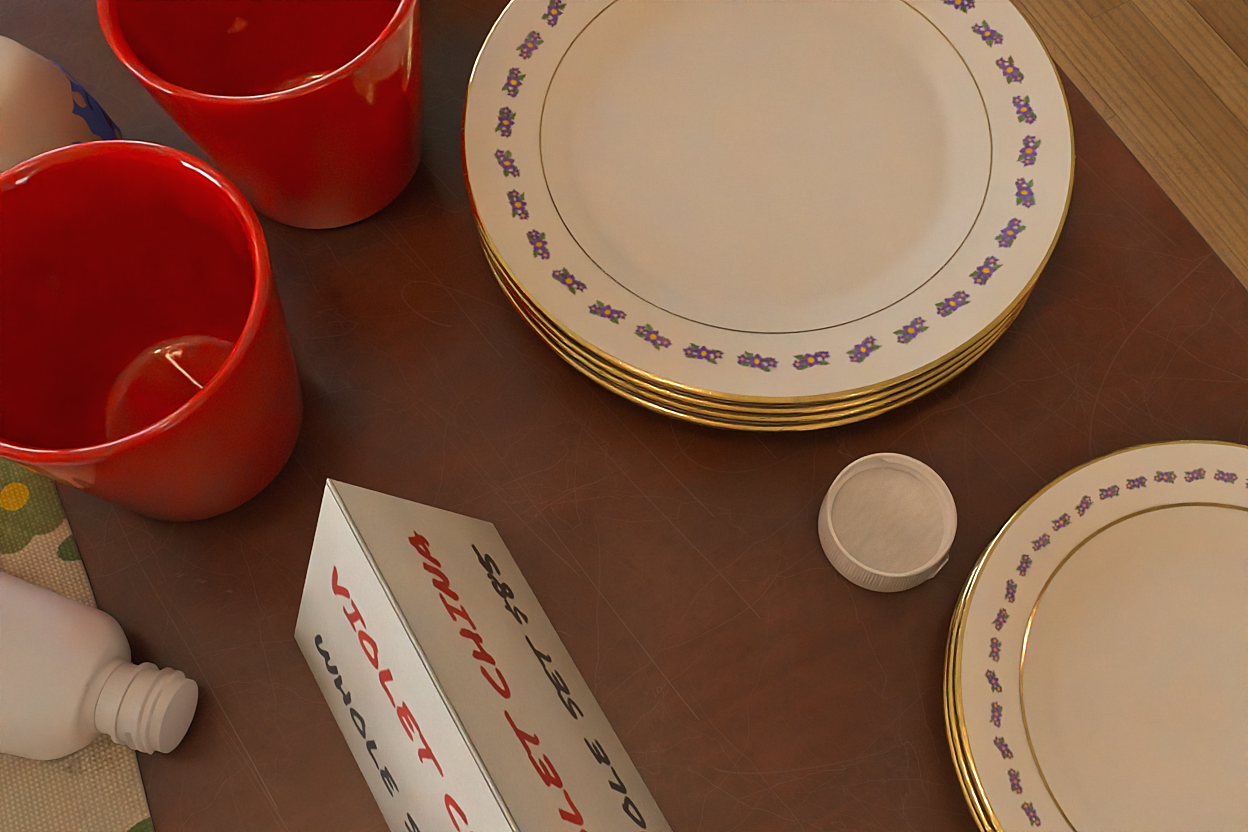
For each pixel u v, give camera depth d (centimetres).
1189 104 137.5
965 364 39.4
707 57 43.2
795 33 43.6
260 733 36.8
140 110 46.0
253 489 38.9
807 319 38.7
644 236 40.4
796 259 39.9
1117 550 36.5
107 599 38.5
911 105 42.3
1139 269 42.9
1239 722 34.7
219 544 39.2
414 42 38.2
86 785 36.2
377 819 35.8
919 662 37.5
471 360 41.7
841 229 40.4
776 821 35.7
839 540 38.4
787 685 37.3
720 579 38.6
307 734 36.8
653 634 37.9
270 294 32.9
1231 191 132.9
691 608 38.2
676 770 36.3
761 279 39.7
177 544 39.2
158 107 46.1
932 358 37.2
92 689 34.9
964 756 33.6
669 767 36.3
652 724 36.8
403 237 43.7
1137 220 43.7
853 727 36.7
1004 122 41.2
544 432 40.6
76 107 39.8
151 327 40.9
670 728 36.8
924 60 42.9
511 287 39.2
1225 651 35.5
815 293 39.4
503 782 28.1
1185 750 34.4
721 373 37.2
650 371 37.1
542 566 38.8
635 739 36.7
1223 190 132.9
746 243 40.2
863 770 36.2
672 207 40.8
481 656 31.7
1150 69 139.5
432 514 35.2
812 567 38.7
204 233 36.8
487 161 40.4
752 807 35.9
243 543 39.2
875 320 38.3
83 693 34.7
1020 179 40.1
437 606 31.3
